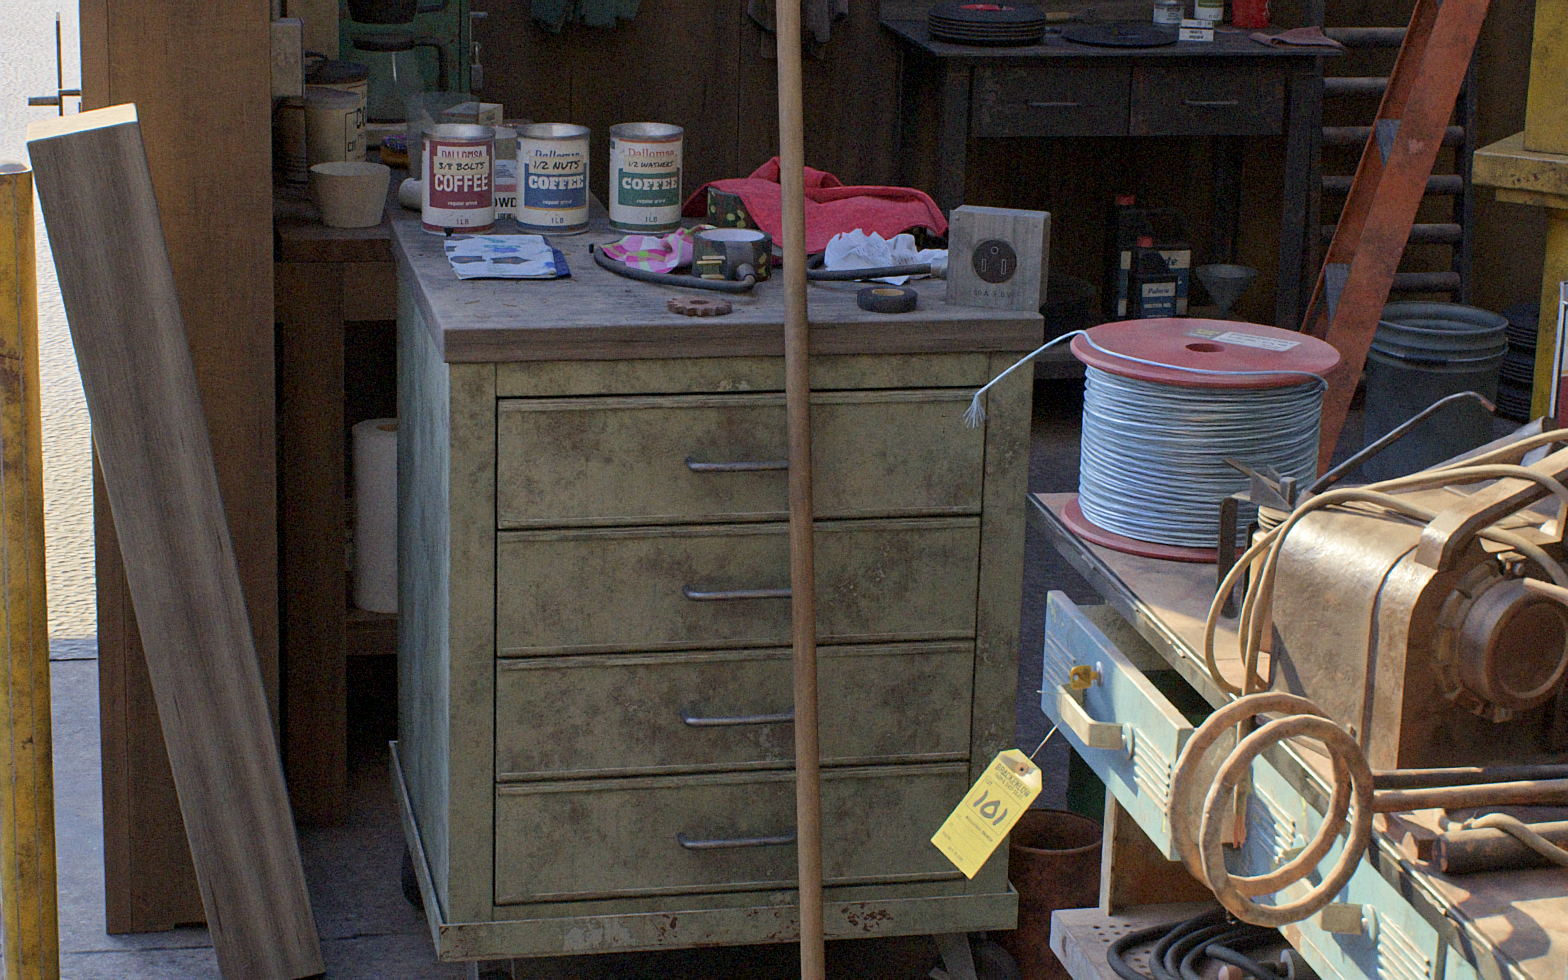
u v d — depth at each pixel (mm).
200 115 4283
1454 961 2413
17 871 4269
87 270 4079
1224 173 7654
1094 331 3206
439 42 5512
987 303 4079
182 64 4261
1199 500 3068
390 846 4909
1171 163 7650
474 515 3972
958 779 4195
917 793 4188
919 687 4149
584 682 4055
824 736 4140
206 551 4208
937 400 4045
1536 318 7553
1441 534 2472
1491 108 7776
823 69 7419
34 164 4030
